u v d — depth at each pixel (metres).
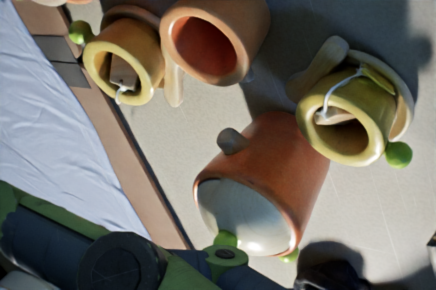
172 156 0.626
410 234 0.538
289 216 0.471
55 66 0.605
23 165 0.759
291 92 0.474
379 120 0.428
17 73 0.643
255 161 0.478
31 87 0.646
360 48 0.445
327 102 0.433
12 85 0.661
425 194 0.501
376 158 0.444
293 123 0.504
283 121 0.505
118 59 0.523
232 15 0.431
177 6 0.437
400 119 0.454
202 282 0.180
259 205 0.468
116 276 0.181
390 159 0.439
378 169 0.509
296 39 0.467
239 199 0.470
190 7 0.431
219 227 0.483
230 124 0.558
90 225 0.194
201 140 0.590
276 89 0.507
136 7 0.509
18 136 0.721
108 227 0.753
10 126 0.716
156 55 0.508
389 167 0.502
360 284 0.604
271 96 0.514
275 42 0.478
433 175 0.485
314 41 0.460
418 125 0.463
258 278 0.226
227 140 0.483
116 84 0.533
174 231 0.691
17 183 0.796
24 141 0.722
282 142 0.491
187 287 0.177
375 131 0.429
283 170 0.478
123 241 0.183
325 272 0.614
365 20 0.429
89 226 0.194
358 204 0.545
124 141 0.629
